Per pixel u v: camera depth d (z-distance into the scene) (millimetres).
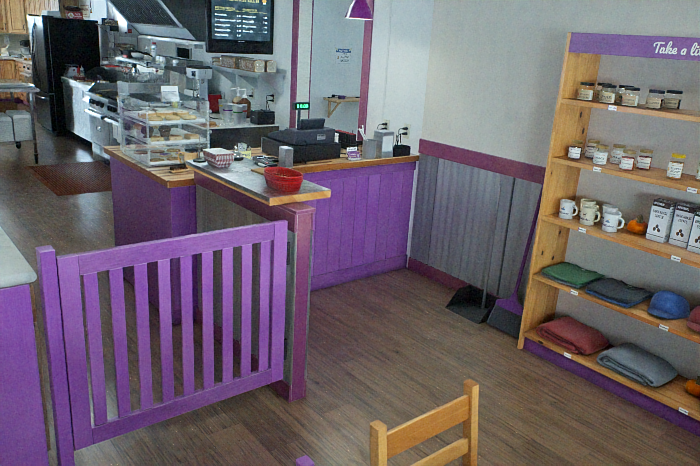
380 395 3192
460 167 4378
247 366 2873
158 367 3322
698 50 2734
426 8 4422
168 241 2437
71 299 2257
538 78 3792
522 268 3887
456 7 4208
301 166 4050
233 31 5704
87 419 2430
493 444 2859
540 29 3732
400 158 4577
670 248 3057
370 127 5093
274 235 2755
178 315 3800
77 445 2434
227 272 2659
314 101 6492
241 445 2745
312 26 5759
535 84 3815
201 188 3514
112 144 7125
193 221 3686
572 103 3253
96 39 9456
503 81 3997
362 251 4648
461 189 4413
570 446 2879
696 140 3104
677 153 2999
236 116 5691
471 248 4408
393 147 4559
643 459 2820
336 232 4429
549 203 3516
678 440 2974
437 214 4634
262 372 2934
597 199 3572
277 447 2746
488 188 4215
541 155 3856
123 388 2499
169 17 6692
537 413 3121
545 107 3784
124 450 2666
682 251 3022
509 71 3950
